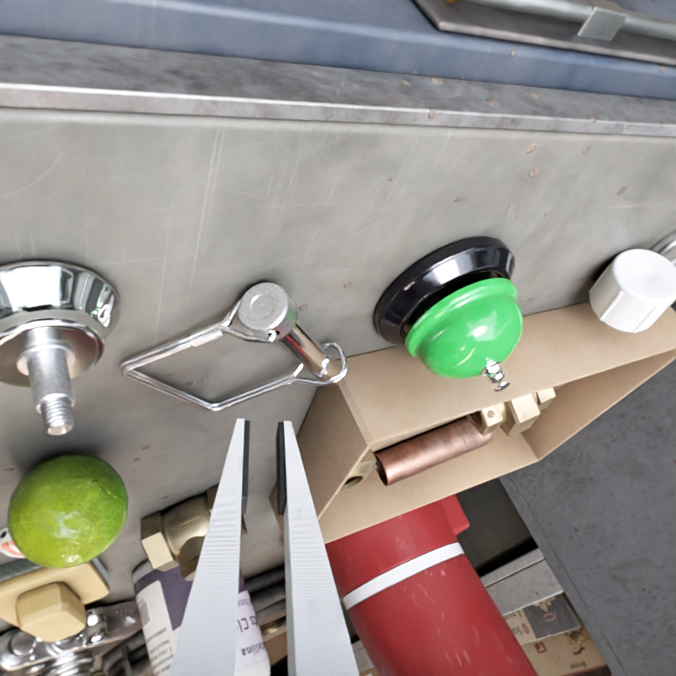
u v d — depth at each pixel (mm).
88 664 500
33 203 147
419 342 259
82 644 489
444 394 301
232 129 153
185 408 274
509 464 536
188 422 287
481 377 314
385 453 452
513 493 690
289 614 143
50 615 345
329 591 143
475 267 247
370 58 181
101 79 133
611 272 325
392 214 213
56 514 232
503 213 244
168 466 323
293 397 314
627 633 579
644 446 529
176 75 144
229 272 202
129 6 140
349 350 294
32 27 135
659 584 538
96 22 140
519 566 701
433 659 485
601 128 224
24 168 138
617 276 321
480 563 985
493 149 206
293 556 149
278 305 203
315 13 165
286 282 222
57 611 348
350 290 246
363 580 535
